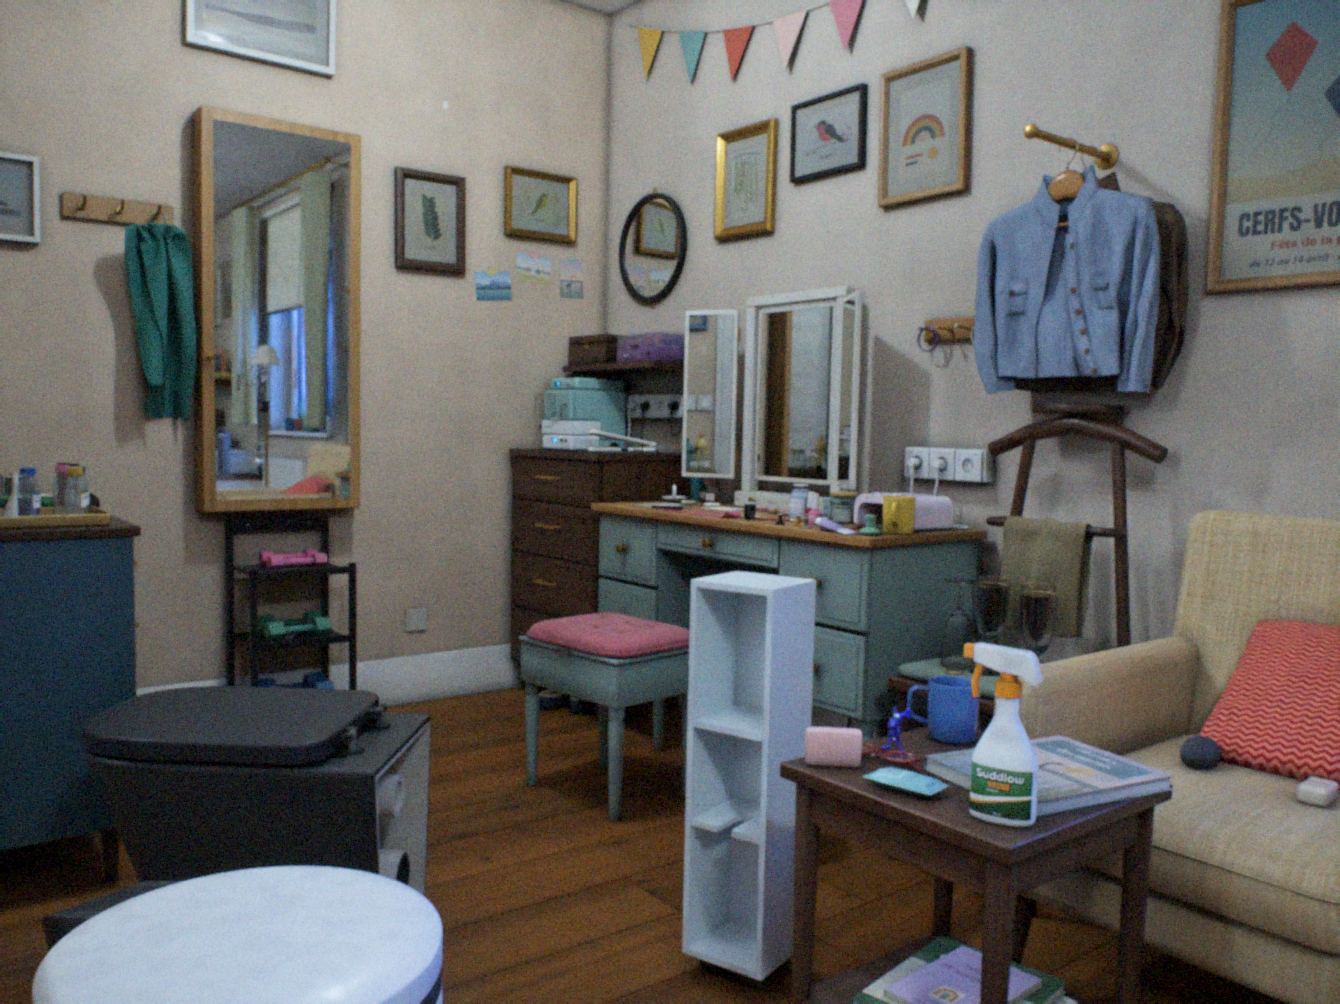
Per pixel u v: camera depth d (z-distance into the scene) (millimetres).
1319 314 2188
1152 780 1465
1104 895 1723
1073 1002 1576
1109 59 2534
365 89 3576
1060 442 2671
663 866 2452
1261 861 1509
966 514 2903
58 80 3021
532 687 2944
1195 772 1822
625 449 3696
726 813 1974
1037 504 2728
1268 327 2269
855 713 2613
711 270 3718
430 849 2517
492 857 2480
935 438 2978
